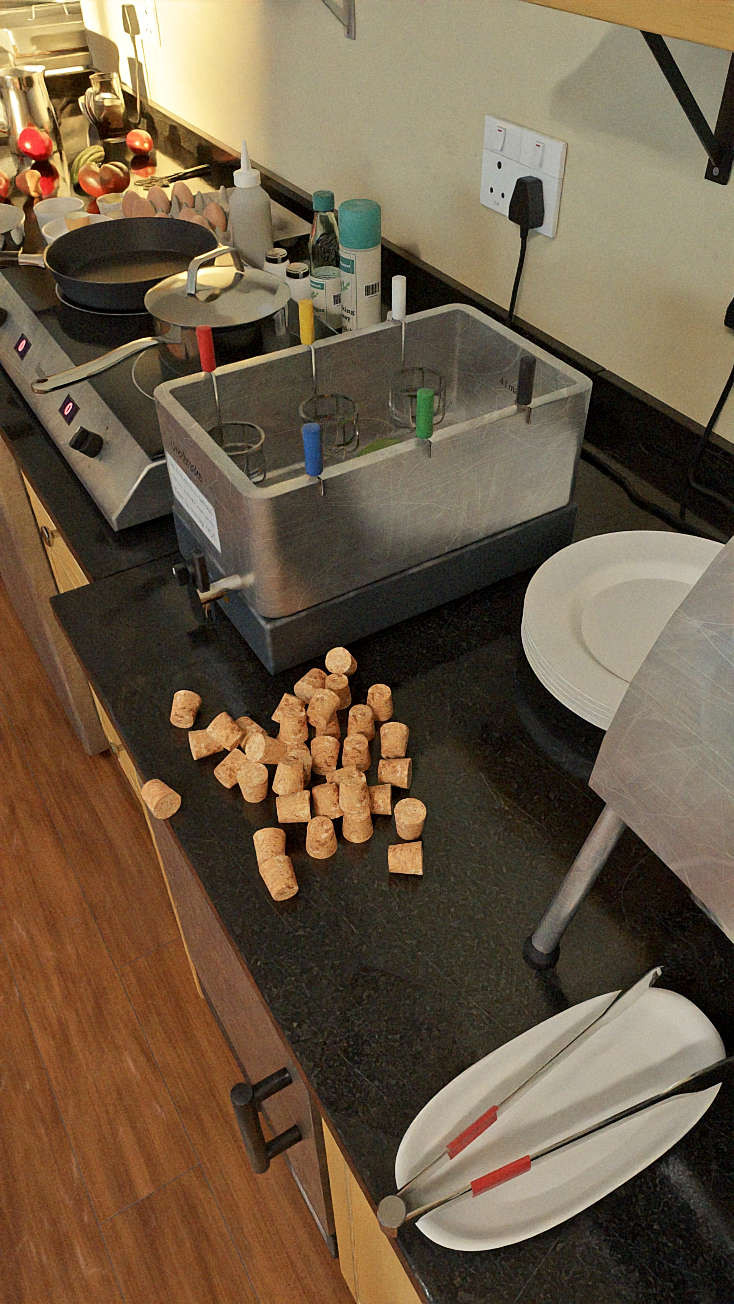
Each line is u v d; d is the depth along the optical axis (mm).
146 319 1230
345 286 1262
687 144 967
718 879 421
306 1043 615
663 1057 597
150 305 1049
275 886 680
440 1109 567
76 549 1009
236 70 1765
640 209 1051
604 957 657
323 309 1343
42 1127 1427
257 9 1616
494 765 784
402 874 708
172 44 1971
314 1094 599
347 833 727
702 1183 552
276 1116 1190
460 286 1383
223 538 813
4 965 1621
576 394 831
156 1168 1383
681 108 957
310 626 830
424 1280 518
